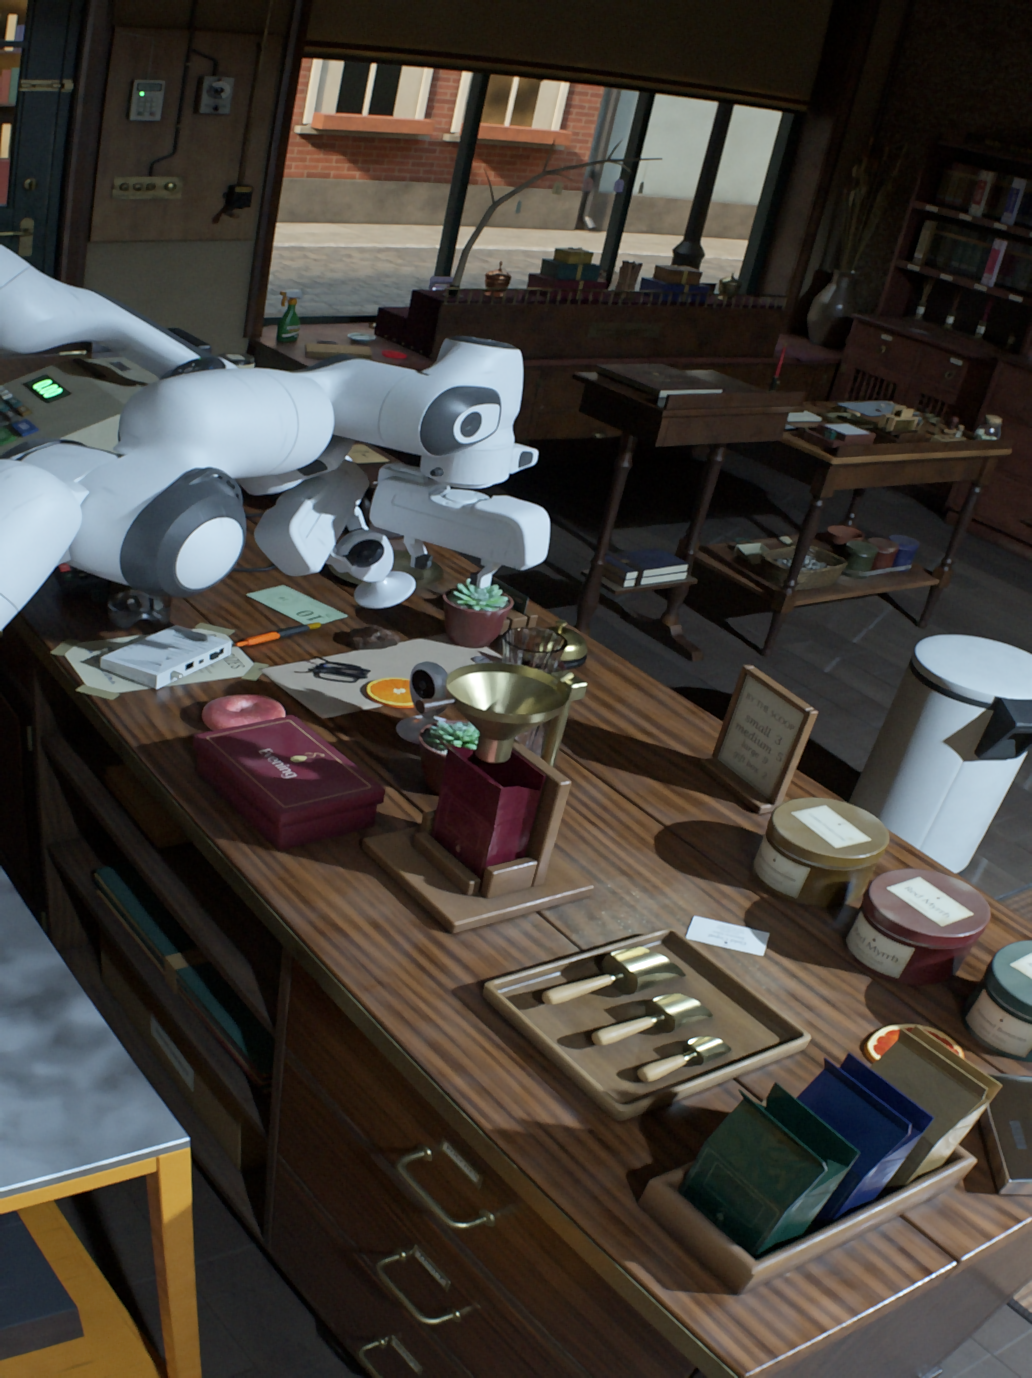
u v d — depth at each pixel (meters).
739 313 5.222
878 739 2.925
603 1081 1.126
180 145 4.018
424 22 4.306
